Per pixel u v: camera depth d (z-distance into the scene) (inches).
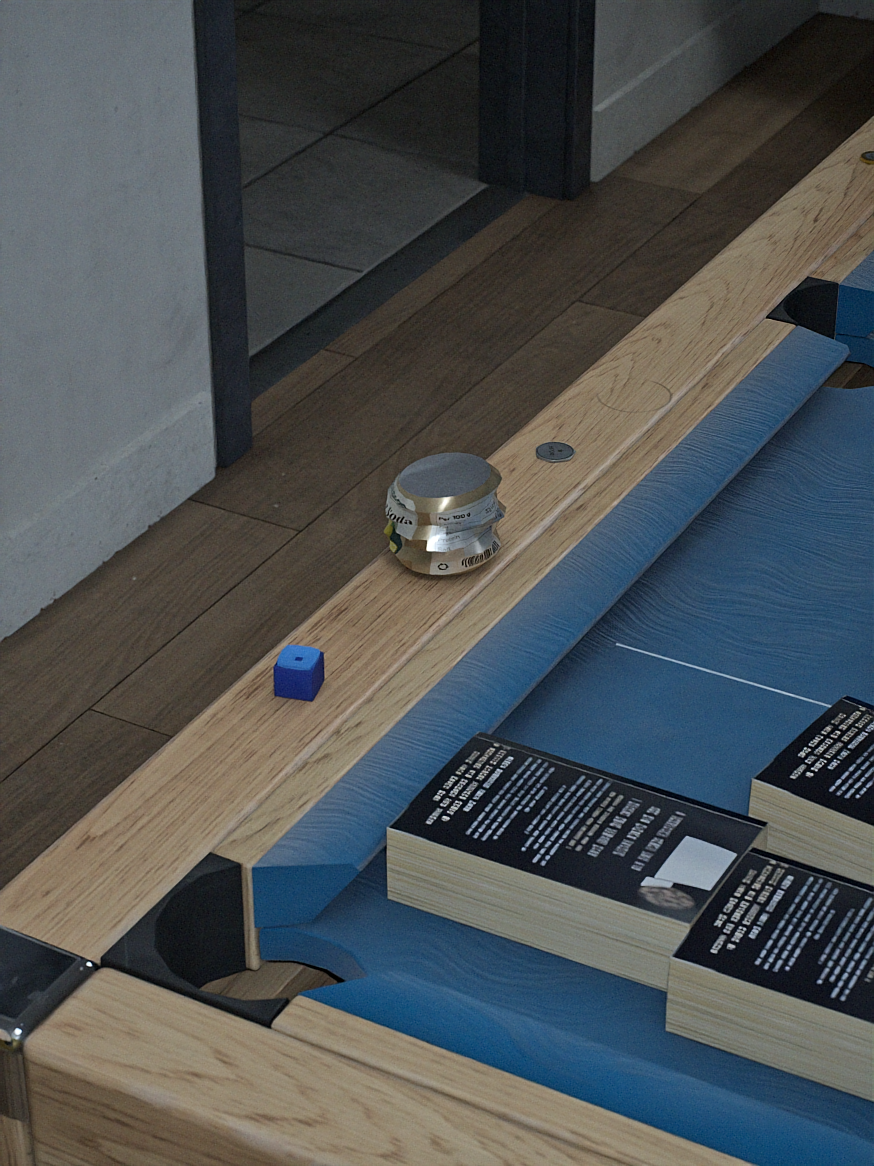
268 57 185.68
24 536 119.76
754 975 49.94
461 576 62.87
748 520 68.45
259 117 176.01
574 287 152.97
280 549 127.41
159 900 52.22
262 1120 46.87
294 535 128.57
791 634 63.73
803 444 72.01
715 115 176.18
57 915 51.85
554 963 53.15
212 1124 47.01
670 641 63.46
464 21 192.11
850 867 54.79
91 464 124.16
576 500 66.07
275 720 57.66
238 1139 46.80
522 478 66.98
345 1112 47.05
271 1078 47.81
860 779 55.40
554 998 52.23
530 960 53.23
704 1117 47.07
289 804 55.00
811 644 63.35
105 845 53.79
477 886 53.45
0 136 111.42
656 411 70.15
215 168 126.01
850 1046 49.24
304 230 159.94
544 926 53.08
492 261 156.08
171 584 124.62
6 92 111.00
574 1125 46.76
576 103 160.50
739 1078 50.24
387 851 54.22
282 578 125.09
